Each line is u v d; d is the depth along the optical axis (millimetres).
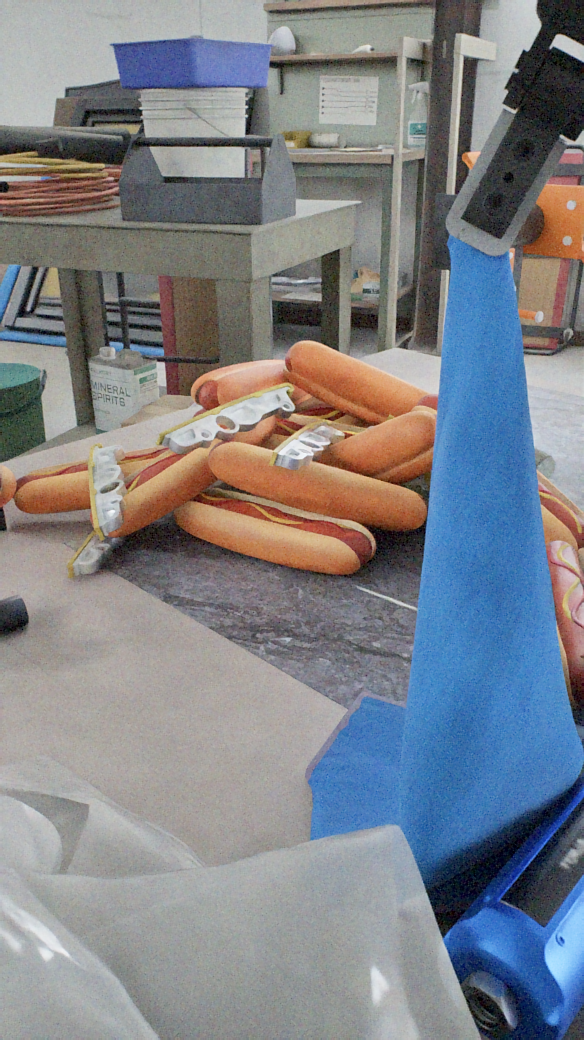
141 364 2183
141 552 586
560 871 282
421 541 596
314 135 4275
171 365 2813
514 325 277
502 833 313
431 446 543
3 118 5089
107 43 4642
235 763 397
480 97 4011
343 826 350
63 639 492
